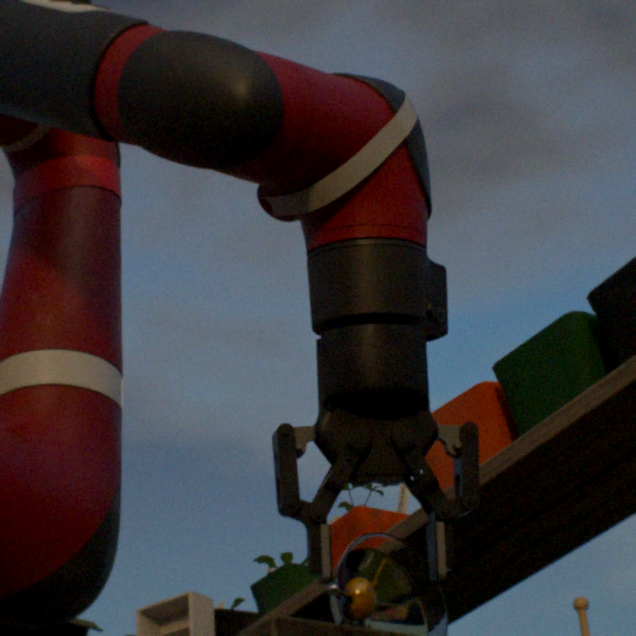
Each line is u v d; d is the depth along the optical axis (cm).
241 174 111.1
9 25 121.0
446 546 112.7
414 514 168.1
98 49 113.5
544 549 174.1
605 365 158.4
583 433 151.1
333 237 114.1
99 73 113.2
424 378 113.7
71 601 125.4
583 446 153.5
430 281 117.3
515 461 155.4
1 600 122.3
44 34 117.9
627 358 151.2
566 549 174.5
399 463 113.1
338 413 113.2
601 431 151.1
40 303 135.0
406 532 168.7
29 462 123.0
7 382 132.6
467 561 175.7
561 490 161.5
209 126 107.5
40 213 140.7
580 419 148.7
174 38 110.6
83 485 126.4
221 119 107.0
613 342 152.9
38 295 135.5
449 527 113.0
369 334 112.2
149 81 109.7
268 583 201.4
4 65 120.4
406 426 113.8
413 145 116.1
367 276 112.8
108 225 141.1
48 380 131.5
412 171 116.0
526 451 154.1
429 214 118.3
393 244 113.6
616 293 153.0
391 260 113.3
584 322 158.5
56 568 123.0
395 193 114.5
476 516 165.4
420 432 113.8
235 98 106.7
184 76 108.4
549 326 160.5
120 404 135.6
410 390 112.3
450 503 112.9
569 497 163.2
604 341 159.3
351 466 111.9
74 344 133.5
